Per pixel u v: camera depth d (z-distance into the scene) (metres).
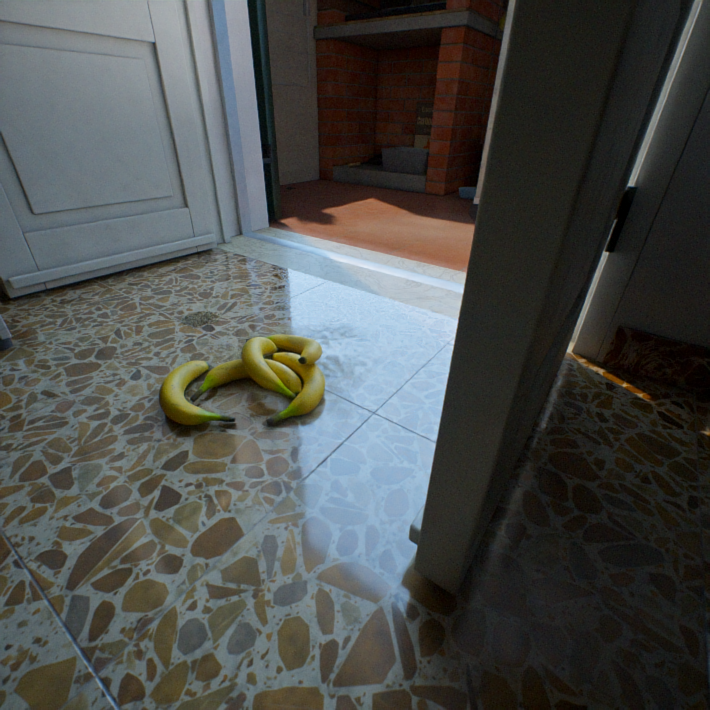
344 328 0.814
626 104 0.266
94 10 0.827
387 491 0.465
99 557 0.389
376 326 0.825
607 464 0.508
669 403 0.621
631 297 0.651
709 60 0.494
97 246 0.985
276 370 0.625
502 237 0.197
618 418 0.587
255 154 1.363
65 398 0.600
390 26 1.949
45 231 0.893
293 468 0.491
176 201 1.111
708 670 0.320
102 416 0.567
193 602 0.355
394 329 0.815
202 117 1.126
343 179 2.509
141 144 0.988
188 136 1.064
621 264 0.641
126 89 0.924
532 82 0.163
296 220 1.617
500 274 0.206
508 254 0.199
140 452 0.509
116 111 0.923
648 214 0.594
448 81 1.919
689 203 0.560
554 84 0.159
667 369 0.654
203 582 0.371
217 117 1.209
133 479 0.472
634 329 0.665
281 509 0.440
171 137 1.042
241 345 0.746
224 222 1.286
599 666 0.320
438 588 0.370
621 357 0.688
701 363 0.623
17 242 0.861
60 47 0.815
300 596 0.362
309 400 0.572
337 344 0.757
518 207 0.187
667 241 0.593
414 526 0.365
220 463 0.496
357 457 0.509
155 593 0.361
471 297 0.221
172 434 0.538
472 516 0.297
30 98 0.802
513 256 0.198
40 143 0.838
